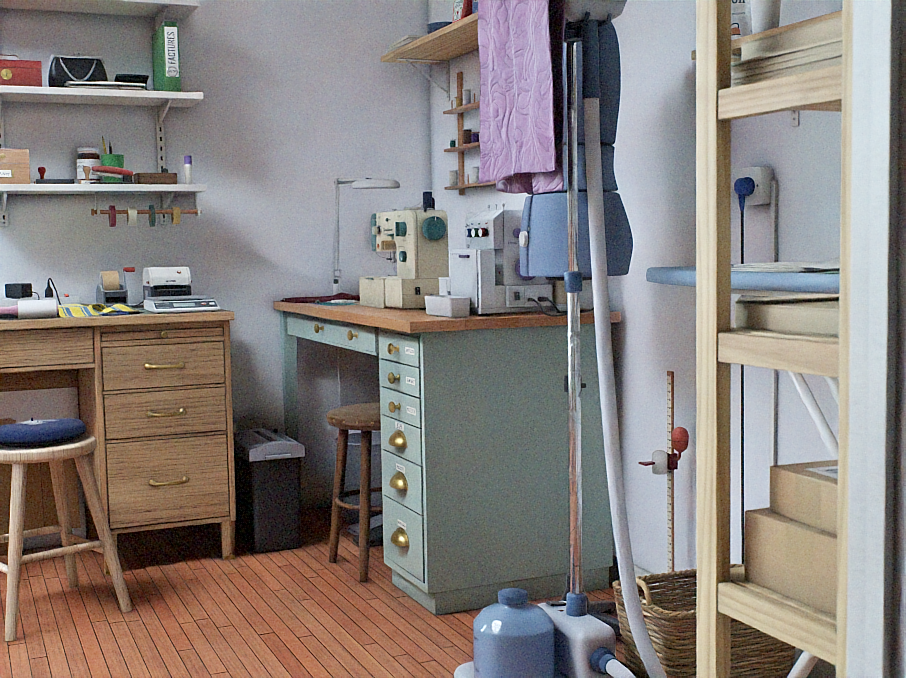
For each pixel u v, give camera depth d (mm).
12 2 3503
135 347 3281
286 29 3960
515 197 3598
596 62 2179
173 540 3682
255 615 2917
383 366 3075
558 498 3005
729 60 1319
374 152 4119
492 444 2916
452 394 2862
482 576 2930
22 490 2814
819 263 2053
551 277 2616
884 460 1012
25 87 3414
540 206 2558
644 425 2983
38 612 2975
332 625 2829
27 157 3440
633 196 2977
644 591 2263
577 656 2245
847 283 1137
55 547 3623
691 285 2081
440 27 3701
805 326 1265
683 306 2797
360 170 4102
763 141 2493
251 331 3982
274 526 3517
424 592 2951
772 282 1866
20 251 3664
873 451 1024
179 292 3635
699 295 1363
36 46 3642
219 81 3880
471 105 3737
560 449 2997
